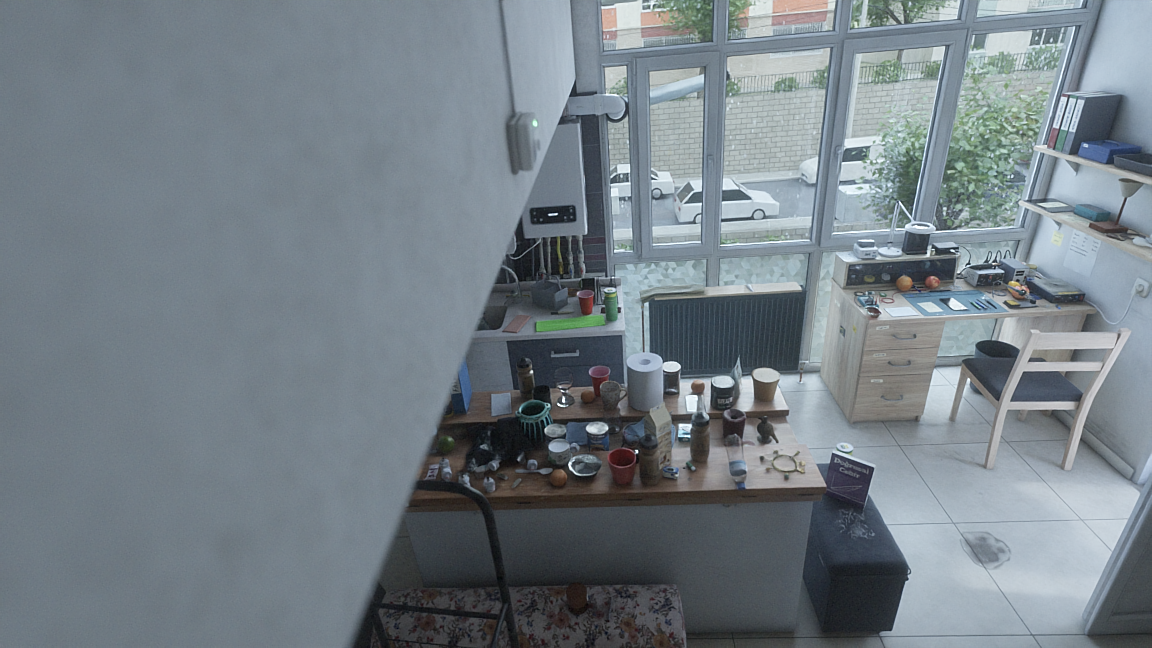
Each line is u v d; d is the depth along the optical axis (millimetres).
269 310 262
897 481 3201
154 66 203
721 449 2295
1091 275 3253
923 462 3313
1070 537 2789
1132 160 2867
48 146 163
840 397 3796
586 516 2230
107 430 176
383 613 2222
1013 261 3521
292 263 283
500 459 2291
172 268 206
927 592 2598
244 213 248
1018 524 2881
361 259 362
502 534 2295
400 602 2259
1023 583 2598
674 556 2308
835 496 2524
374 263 381
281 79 282
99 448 173
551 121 1698
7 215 150
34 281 157
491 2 847
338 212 334
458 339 574
